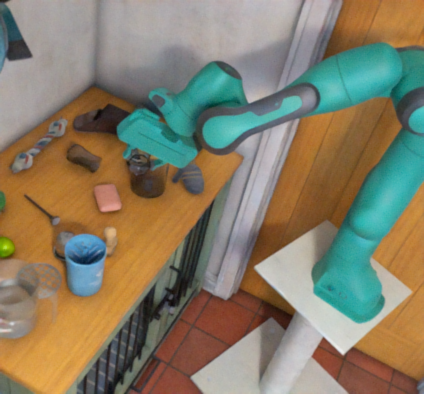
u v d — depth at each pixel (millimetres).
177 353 2120
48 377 1174
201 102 1188
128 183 1627
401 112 1071
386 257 1927
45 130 1718
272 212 2038
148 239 1492
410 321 2057
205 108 1199
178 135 1299
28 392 1258
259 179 1856
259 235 2139
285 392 1995
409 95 1058
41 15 1511
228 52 1641
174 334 2174
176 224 1550
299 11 1473
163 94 1230
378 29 1478
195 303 2295
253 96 1694
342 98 1094
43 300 1301
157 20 1684
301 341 1751
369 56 1061
